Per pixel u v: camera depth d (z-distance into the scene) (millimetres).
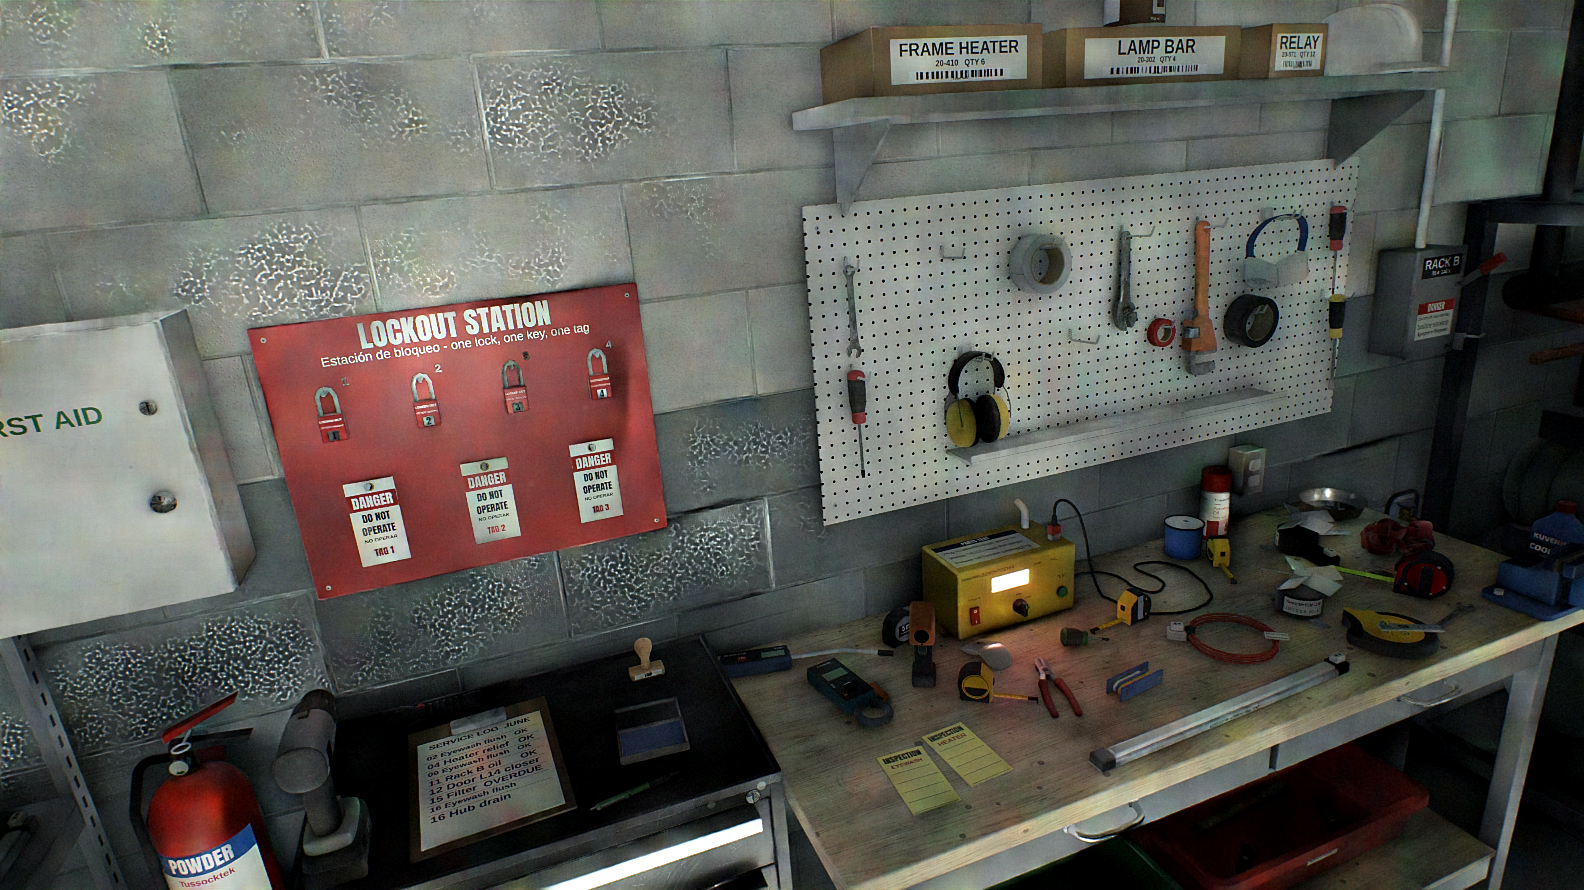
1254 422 2079
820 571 1774
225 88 1210
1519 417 2504
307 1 1218
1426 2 1963
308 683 1465
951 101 1328
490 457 1467
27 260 1179
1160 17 1512
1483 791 2411
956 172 1650
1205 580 1878
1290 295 2013
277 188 1264
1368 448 2293
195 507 1199
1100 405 1894
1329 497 2199
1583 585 1584
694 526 1647
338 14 1235
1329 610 1721
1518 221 2050
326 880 1135
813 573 1770
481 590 1531
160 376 1144
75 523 1152
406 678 1524
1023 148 1688
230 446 1330
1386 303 2116
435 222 1352
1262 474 2096
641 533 1612
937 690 1567
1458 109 2089
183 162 1215
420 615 1504
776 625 1770
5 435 1098
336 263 1317
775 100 1492
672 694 1513
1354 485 2312
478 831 1215
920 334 1687
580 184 1414
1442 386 2287
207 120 1212
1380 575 1804
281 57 1224
